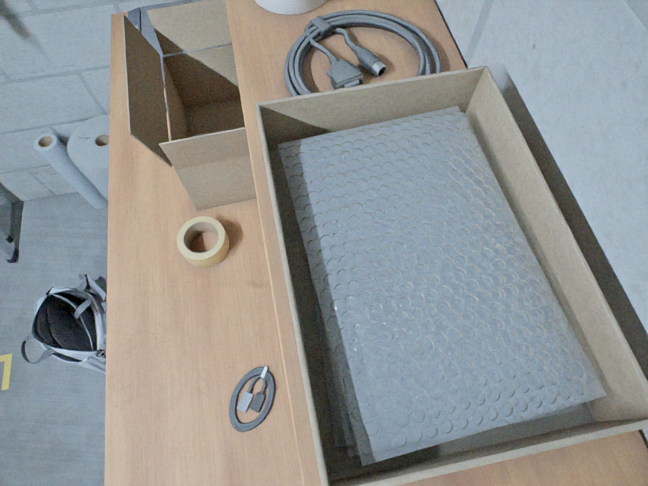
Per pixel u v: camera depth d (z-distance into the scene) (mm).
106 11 1310
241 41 496
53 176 1928
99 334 1505
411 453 308
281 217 392
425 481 304
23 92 1507
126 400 822
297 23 508
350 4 521
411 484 303
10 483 1540
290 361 341
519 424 315
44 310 1588
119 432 798
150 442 790
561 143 349
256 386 829
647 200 278
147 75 874
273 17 513
